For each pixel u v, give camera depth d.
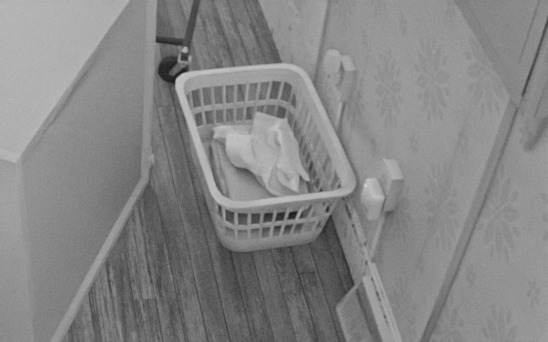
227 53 3.311
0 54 2.080
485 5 1.548
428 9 2.024
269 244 2.758
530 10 1.396
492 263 1.869
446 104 2.003
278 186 2.697
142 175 2.881
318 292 2.688
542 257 1.659
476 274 1.949
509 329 1.818
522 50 1.443
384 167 2.335
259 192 2.739
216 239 2.791
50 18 2.165
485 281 1.909
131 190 2.833
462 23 1.866
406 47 2.180
